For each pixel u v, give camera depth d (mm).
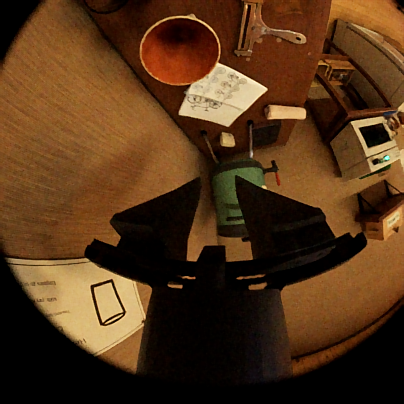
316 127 695
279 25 164
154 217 52
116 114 188
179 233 74
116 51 174
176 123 444
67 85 90
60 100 84
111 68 169
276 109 376
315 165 623
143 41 97
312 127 701
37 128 56
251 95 332
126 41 158
